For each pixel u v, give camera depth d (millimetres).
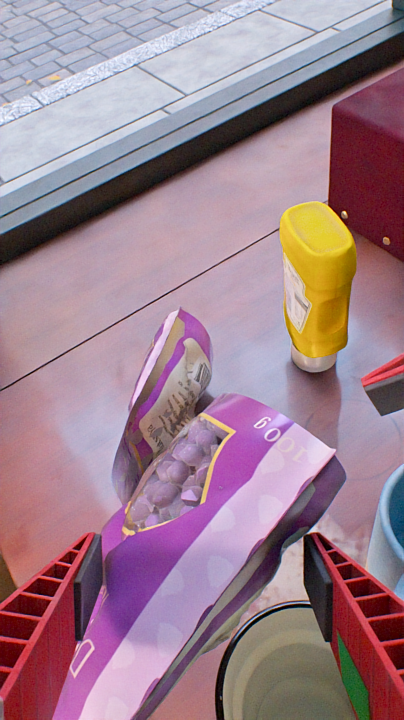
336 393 505
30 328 616
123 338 586
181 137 745
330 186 624
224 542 164
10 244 686
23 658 110
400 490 352
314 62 816
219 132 760
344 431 480
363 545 419
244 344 556
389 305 559
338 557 163
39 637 119
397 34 834
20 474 503
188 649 158
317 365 514
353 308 564
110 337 589
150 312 603
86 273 659
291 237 425
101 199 720
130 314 607
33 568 447
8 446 523
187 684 380
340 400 500
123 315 607
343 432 480
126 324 598
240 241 653
